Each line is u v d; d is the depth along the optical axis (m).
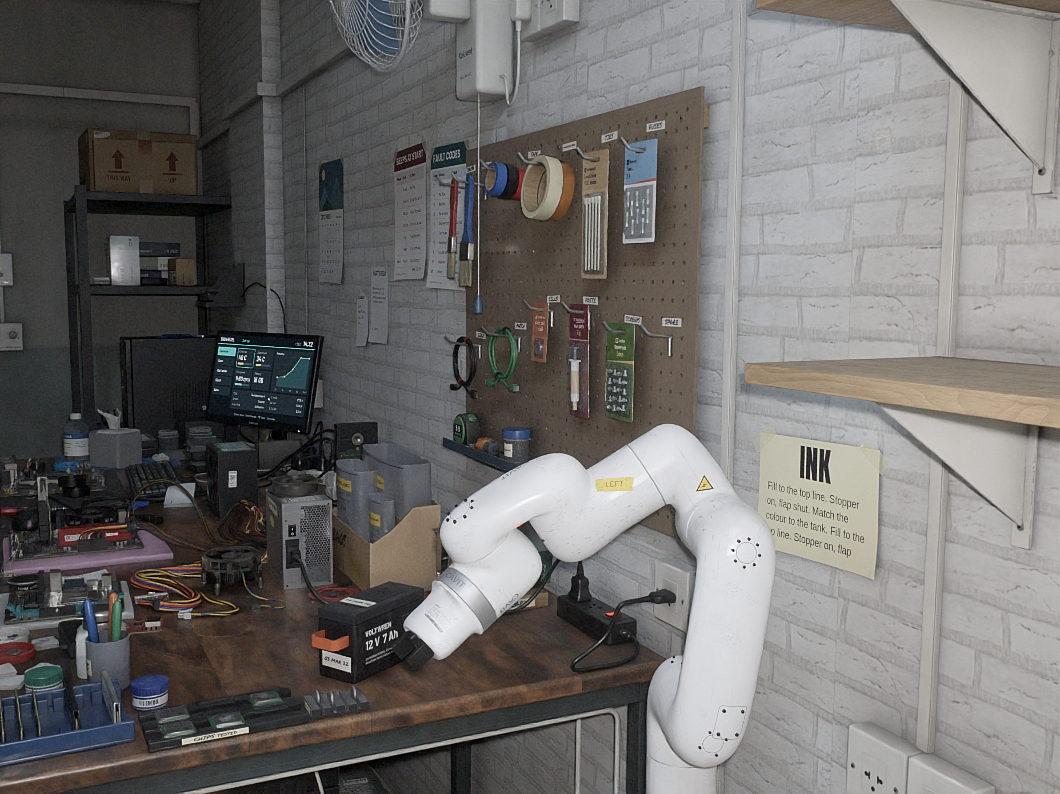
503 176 1.735
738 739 1.083
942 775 1.036
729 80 1.336
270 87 3.424
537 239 1.790
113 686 1.262
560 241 1.716
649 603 1.561
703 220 1.399
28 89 4.533
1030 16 0.902
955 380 0.778
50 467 2.959
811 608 1.241
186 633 1.586
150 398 4.020
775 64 1.256
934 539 1.056
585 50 1.660
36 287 4.647
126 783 1.191
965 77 0.877
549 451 1.784
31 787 1.133
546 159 1.628
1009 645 0.993
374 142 2.618
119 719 1.214
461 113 2.117
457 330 2.186
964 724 1.045
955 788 1.021
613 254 1.568
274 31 3.433
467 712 1.356
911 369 0.874
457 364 2.051
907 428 0.890
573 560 1.158
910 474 1.094
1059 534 0.940
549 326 1.764
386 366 2.611
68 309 4.608
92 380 3.877
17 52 4.520
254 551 1.853
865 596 1.160
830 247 1.185
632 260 1.521
